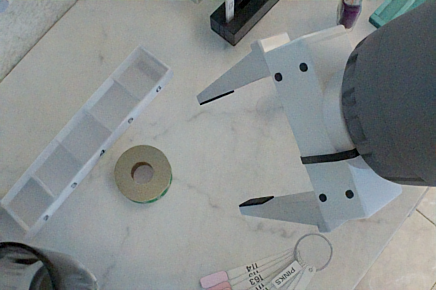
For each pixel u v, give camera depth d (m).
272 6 0.664
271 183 0.611
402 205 0.600
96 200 0.611
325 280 0.581
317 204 0.392
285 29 0.661
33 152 0.628
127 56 0.657
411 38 0.264
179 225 0.602
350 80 0.302
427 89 0.250
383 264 1.436
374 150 0.296
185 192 0.611
